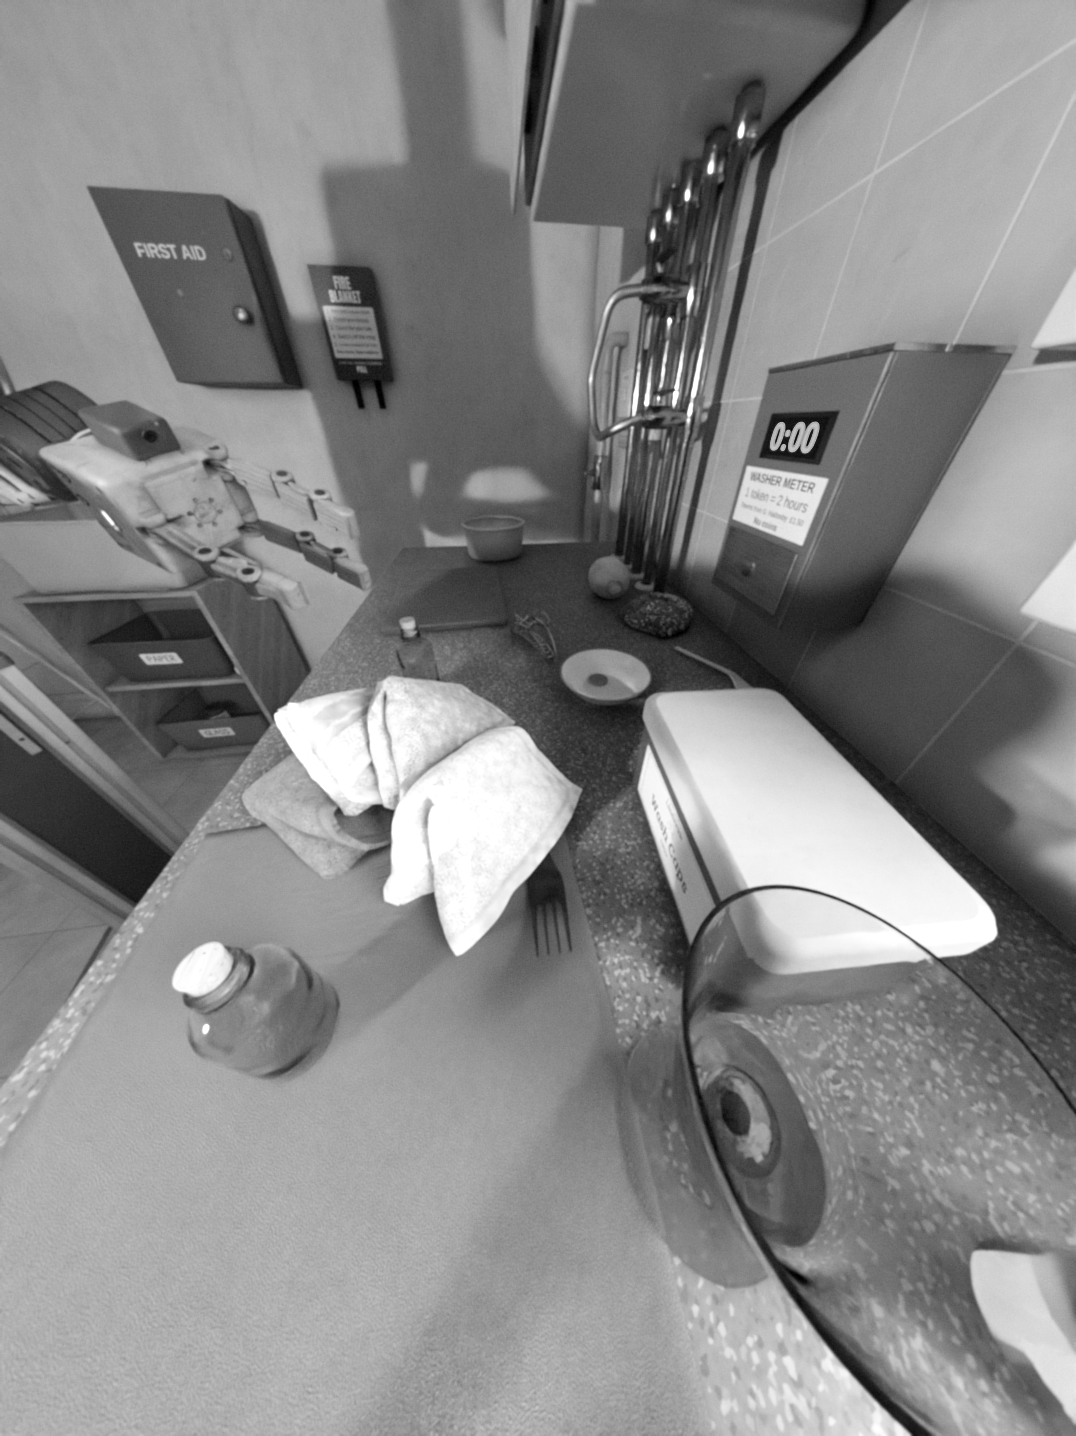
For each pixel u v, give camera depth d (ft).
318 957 0.728
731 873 0.552
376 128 3.026
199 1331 0.428
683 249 1.654
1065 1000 0.679
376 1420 0.389
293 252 3.349
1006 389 0.793
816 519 0.956
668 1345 0.422
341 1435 0.384
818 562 1.008
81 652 4.133
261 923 0.777
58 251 3.176
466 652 1.712
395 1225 0.485
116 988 0.686
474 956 0.731
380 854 0.903
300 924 0.776
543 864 0.856
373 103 2.956
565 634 1.863
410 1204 0.498
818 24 1.012
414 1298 0.444
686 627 1.880
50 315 3.379
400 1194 0.504
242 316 3.192
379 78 2.895
